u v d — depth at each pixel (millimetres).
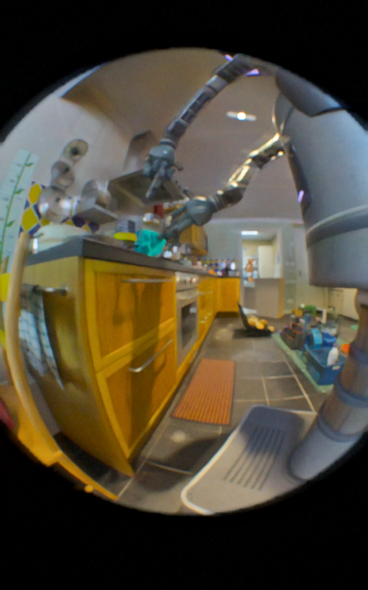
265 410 484
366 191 84
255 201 2801
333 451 95
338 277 149
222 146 1436
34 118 249
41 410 379
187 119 495
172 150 524
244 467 231
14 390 225
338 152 100
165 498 201
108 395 337
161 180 558
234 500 112
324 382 793
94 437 320
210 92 384
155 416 574
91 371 300
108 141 935
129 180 1088
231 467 240
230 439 365
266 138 1176
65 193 686
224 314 3412
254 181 2118
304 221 243
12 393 207
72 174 682
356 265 119
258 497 102
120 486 223
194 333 1324
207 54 277
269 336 2120
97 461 329
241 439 356
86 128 668
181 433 623
